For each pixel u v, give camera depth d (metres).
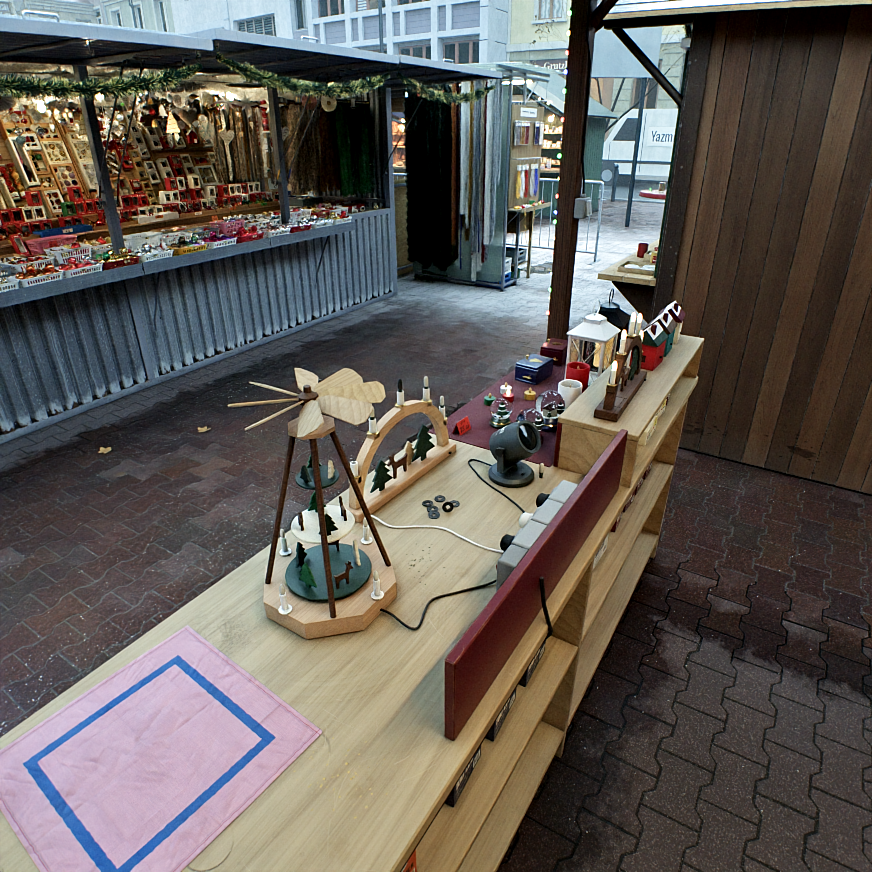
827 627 2.172
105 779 0.805
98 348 3.934
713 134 2.718
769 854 1.469
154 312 4.157
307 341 5.237
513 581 0.933
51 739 0.859
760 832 1.521
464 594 1.148
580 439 1.506
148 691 0.941
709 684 1.956
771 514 2.834
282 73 4.456
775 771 1.673
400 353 4.937
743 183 2.732
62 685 1.958
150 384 4.325
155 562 2.545
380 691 0.947
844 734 1.771
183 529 2.758
